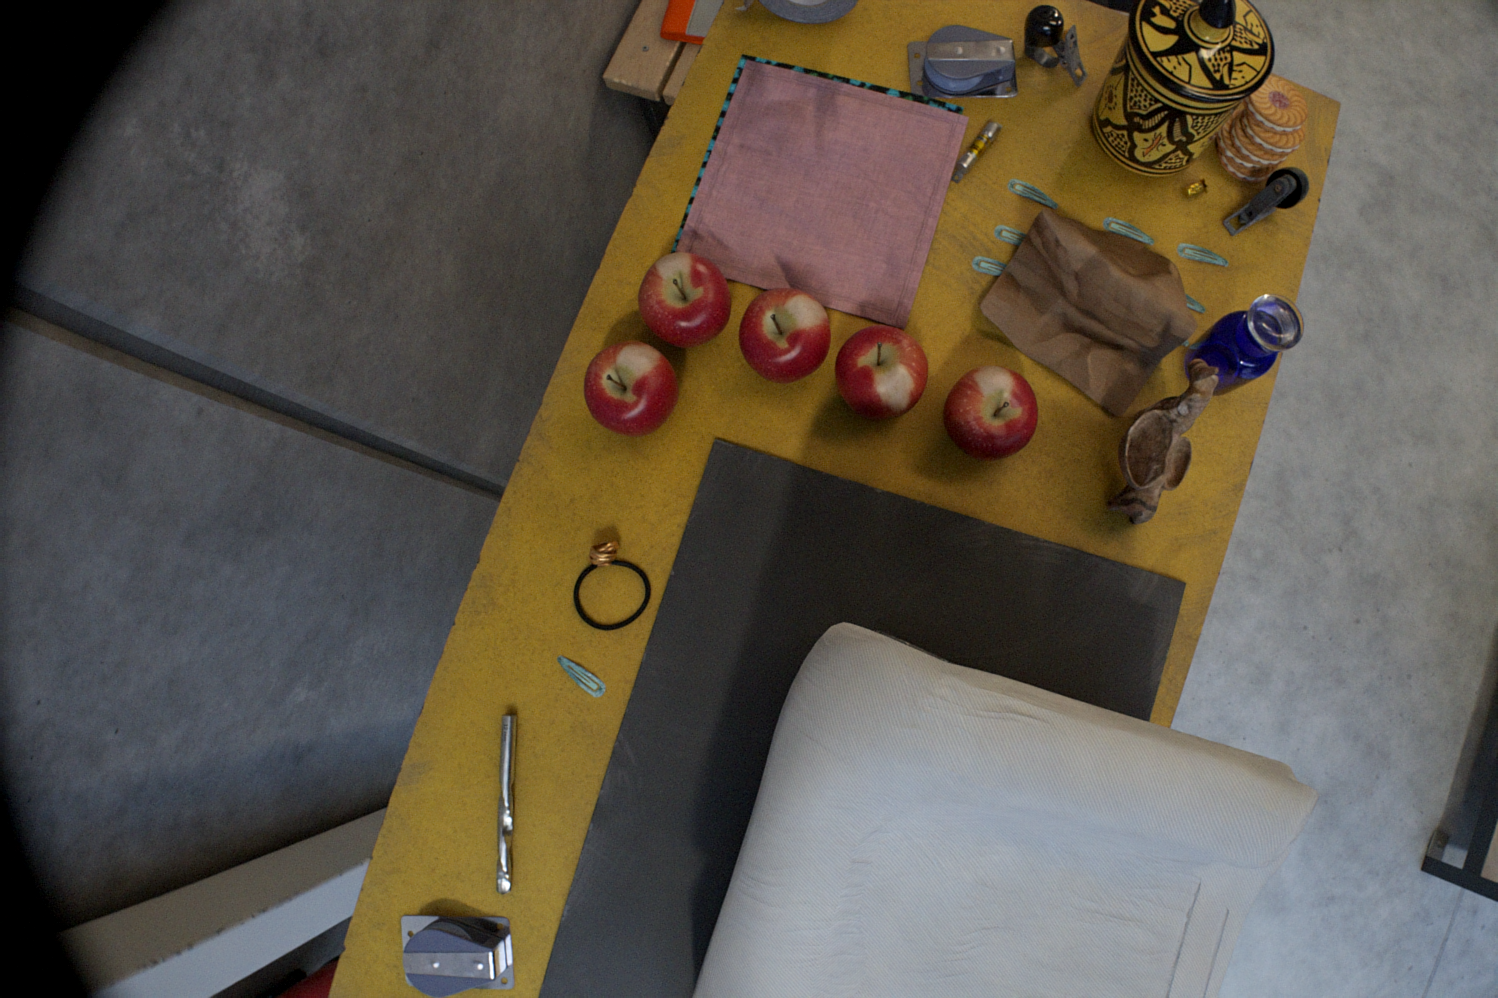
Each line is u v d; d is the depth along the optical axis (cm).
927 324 65.9
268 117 63.4
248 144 62.6
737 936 37.5
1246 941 145.3
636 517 64.4
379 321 90.4
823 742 36.0
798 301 58.7
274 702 94.2
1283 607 151.4
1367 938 145.1
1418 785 148.0
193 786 82.9
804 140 67.3
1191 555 64.1
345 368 87.5
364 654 111.9
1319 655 150.5
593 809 62.2
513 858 61.8
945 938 39.3
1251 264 66.5
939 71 65.5
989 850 38.9
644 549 64.2
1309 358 156.2
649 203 67.0
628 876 61.2
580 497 64.6
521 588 63.9
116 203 51.7
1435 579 151.9
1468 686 149.8
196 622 76.8
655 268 59.2
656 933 60.8
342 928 129.3
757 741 62.2
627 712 62.4
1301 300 157.4
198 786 83.8
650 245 66.6
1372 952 144.9
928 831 38.0
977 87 67.4
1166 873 39.1
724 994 37.2
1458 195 160.0
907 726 34.5
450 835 62.0
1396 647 150.6
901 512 63.9
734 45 68.4
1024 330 65.3
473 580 63.9
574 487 64.6
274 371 76.7
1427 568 152.1
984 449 59.2
